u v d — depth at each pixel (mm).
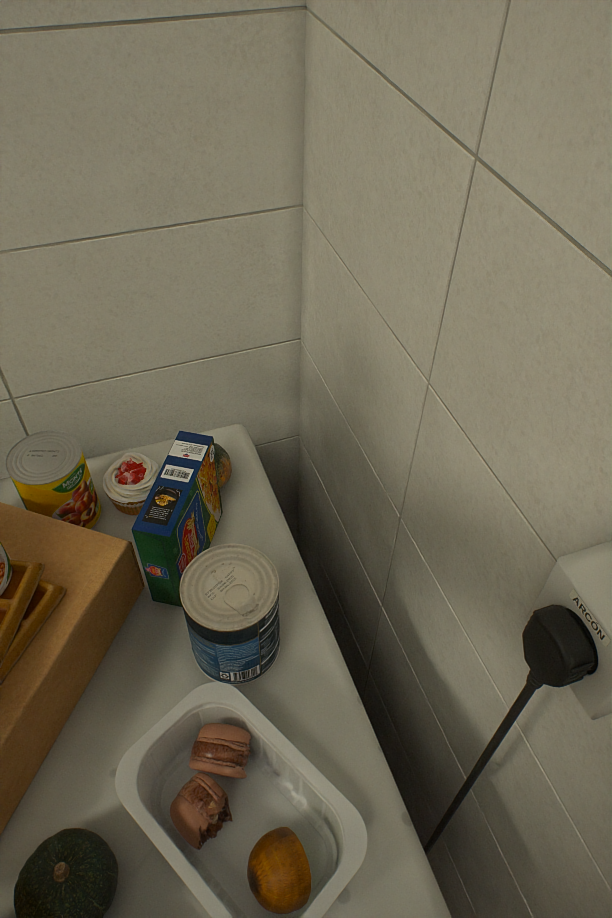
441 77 464
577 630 378
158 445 853
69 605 601
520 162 406
